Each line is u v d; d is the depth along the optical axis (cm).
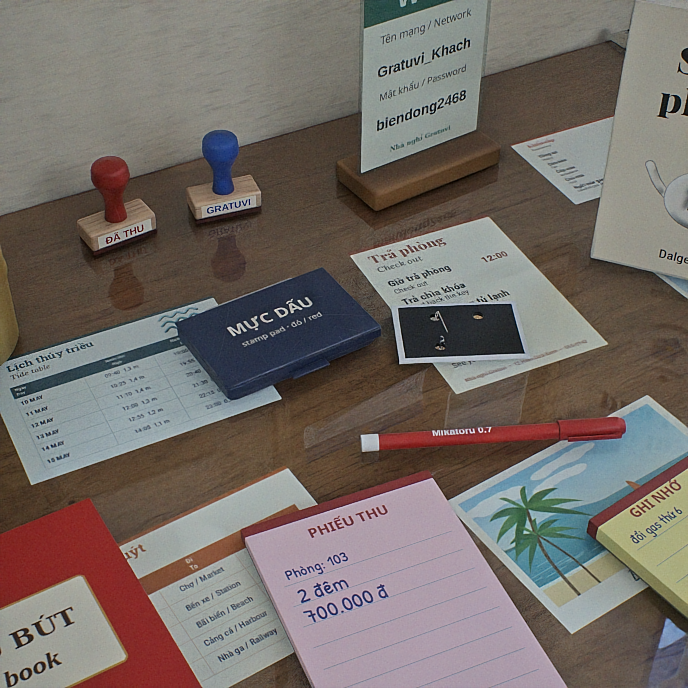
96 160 79.3
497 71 102.1
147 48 84.9
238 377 70.4
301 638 58.2
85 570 59.5
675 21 69.2
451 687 56.3
